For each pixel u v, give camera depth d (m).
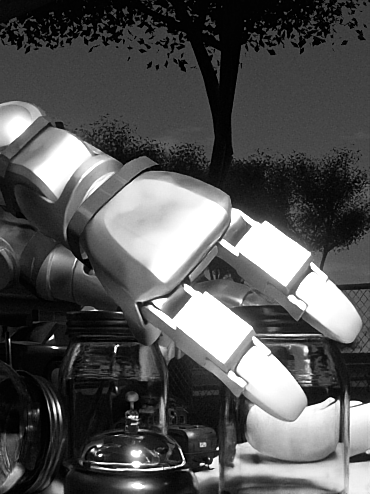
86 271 0.973
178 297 0.490
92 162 0.534
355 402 0.778
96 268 0.507
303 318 0.497
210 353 0.464
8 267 0.953
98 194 0.523
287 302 0.494
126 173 0.531
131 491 0.511
